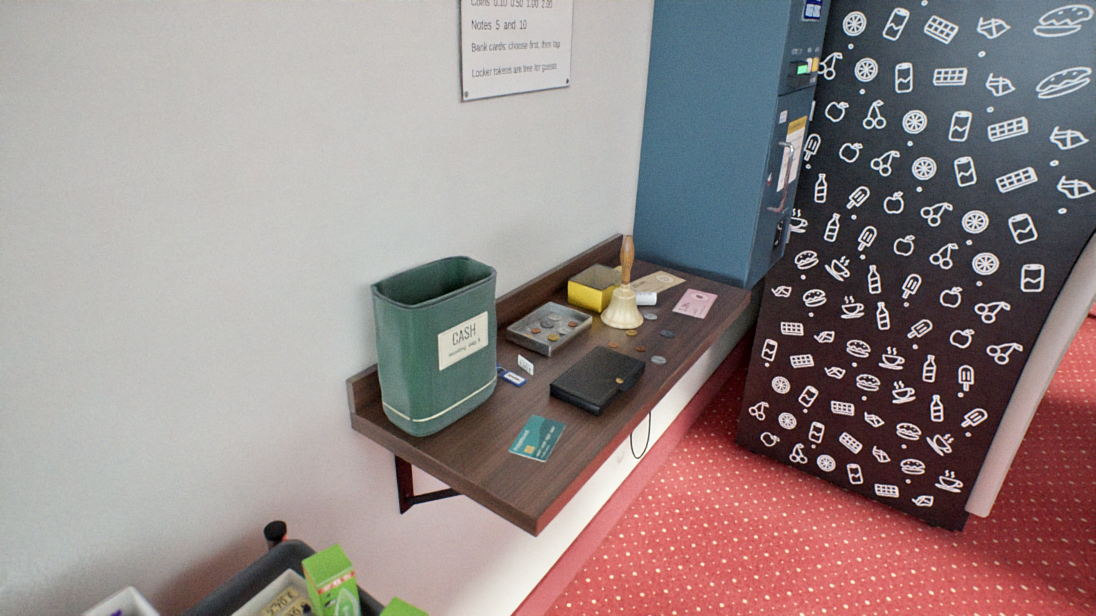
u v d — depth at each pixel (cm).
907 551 190.0
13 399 54.1
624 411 90.2
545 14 100.9
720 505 206.2
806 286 195.9
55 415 56.5
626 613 167.7
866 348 191.0
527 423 86.5
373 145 79.2
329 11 68.8
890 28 160.2
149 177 57.5
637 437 196.5
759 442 224.0
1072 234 153.3
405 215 87.0
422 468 81.2
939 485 190.6
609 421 87.9
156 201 58.6
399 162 83.6
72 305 55.1
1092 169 148.3
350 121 75.3
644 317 117.6
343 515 92.1
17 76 49.5
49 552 59.9
